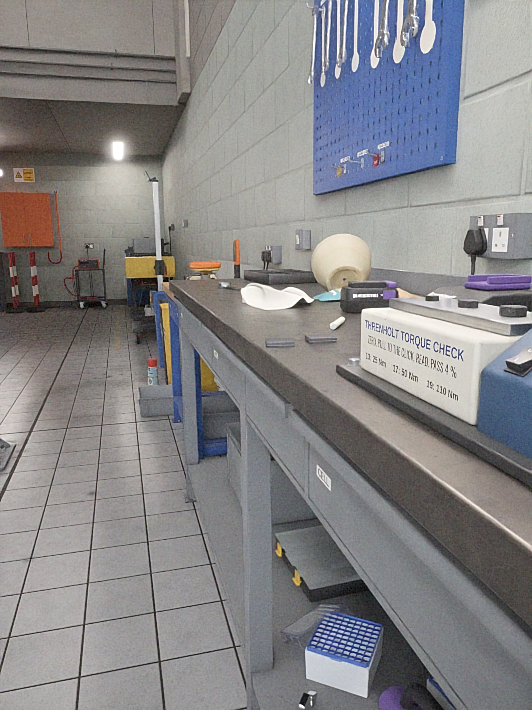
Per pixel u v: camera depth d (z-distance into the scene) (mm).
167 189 8476
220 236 4346
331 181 1972
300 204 2414
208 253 4979
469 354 402
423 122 1367
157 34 5620
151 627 1530
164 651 1439
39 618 1571
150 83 5725
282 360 686
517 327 405
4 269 8872
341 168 1842
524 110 1073
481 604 316
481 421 393
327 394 533
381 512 438
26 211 8518
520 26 1069
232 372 1147
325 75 1963
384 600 500
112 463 2670
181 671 1371
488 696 356
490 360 399
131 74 5628
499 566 286
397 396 487
